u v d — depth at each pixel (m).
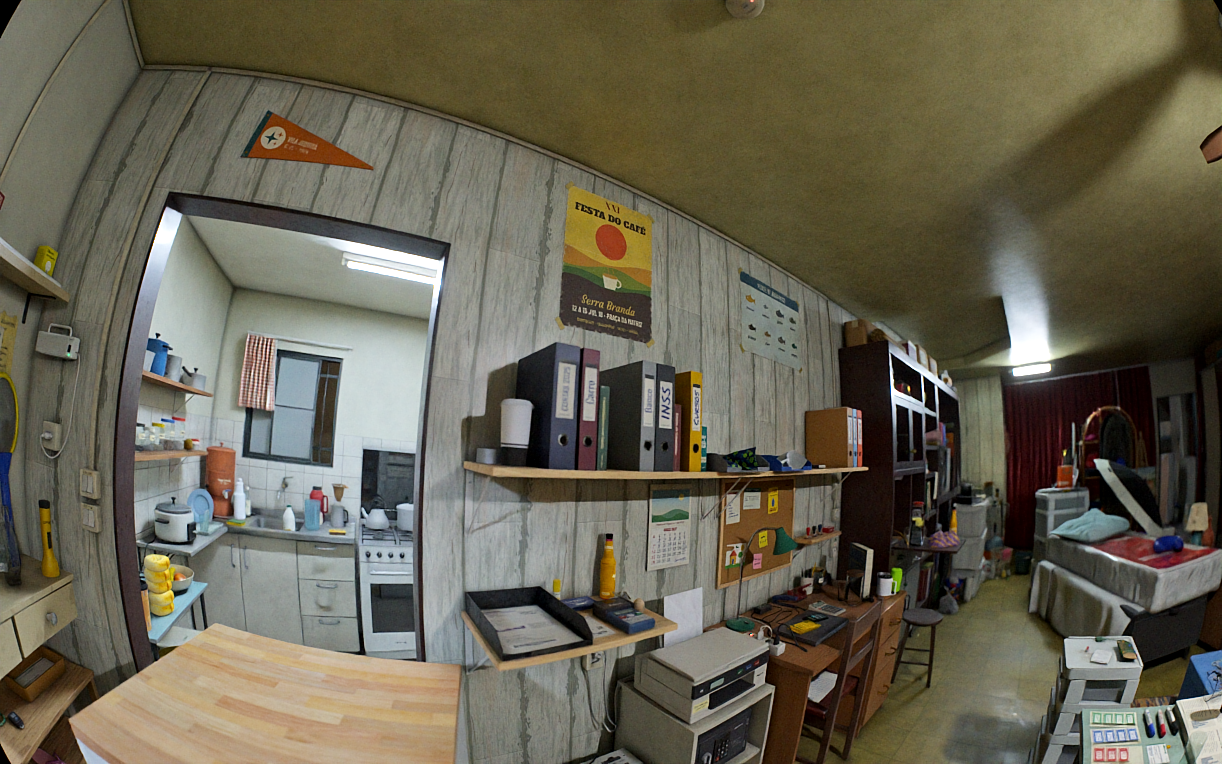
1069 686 0.641
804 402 2.320
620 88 1.133
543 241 1.409
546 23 0.880
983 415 4.430
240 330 2.211
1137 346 2.196
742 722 1.223
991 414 4.325
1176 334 1.551
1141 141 0.480
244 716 0.422
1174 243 0.738
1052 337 2.634
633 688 1.313
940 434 3.117
